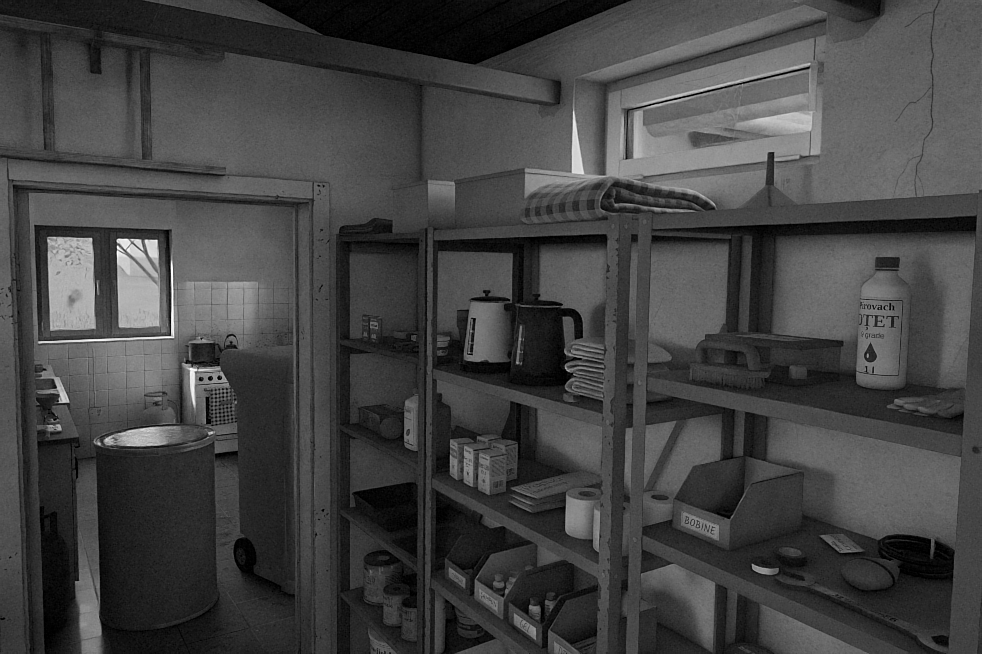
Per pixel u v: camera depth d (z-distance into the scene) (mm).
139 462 3511
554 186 1754
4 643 2361
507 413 2607
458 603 2135
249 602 3879
